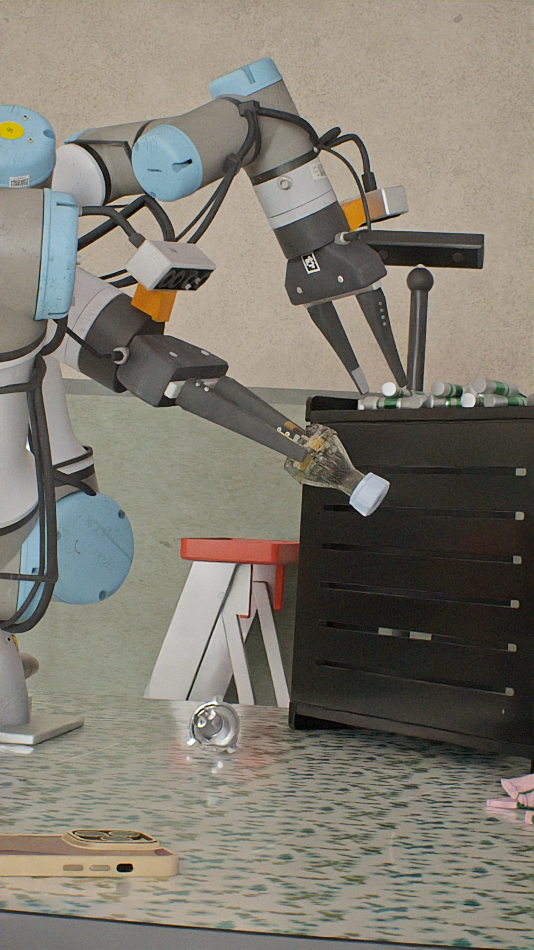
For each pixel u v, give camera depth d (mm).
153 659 3367
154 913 1018
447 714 1765
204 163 1777
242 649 2939
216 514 3361
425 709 1792
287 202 1847
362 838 1305
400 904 1079
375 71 3349
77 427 3396
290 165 1840
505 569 1711
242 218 3370
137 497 3379
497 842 1314
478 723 1728
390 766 1708
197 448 3368
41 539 1338
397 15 3347
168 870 1125
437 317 3323
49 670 3389
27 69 3427
